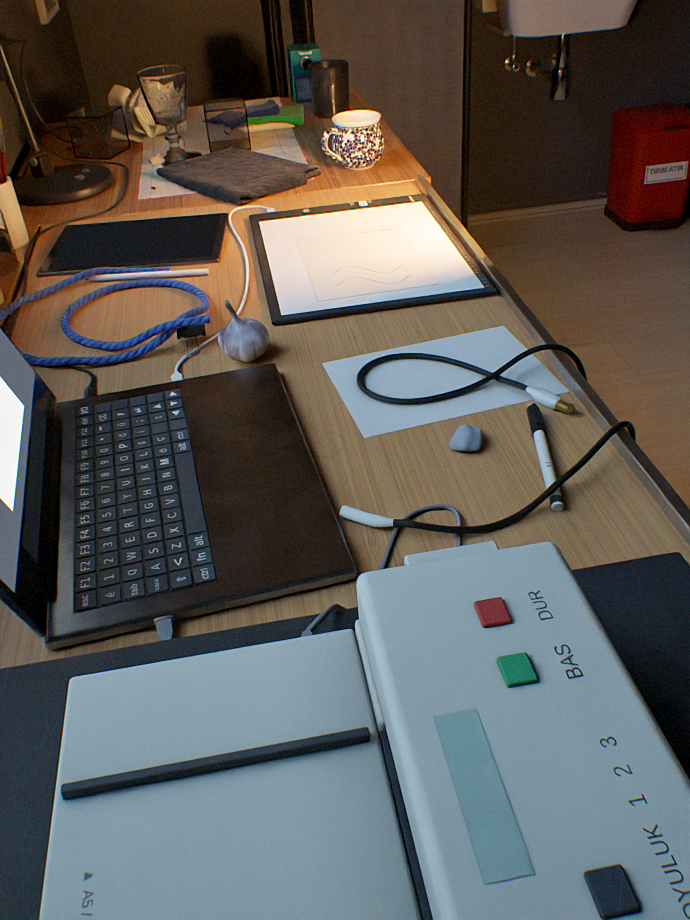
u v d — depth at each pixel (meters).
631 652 0.471
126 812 0.362
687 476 1.879
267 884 0.333
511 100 2.953
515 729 0.334
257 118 1.616
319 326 0.948
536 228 3.117
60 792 0.372
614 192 3.067
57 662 0.492
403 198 1.250
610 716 0.336
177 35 2.655
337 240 1.129
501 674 0.356
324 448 0.754
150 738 0.392
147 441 0.755
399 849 0.341
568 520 0.654
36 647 0.582
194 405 0.802
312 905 0.325
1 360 0.724
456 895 0.283
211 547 0.635
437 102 2.465
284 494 0.682
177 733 0.394
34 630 0.561
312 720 0.395
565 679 0.352
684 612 0.492
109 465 0.729
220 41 2.686
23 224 1.207
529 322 0.894
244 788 0.368
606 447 0.727
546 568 0.406
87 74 2.676
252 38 2.697
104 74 2.684
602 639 0.368
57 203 1.347
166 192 1.366
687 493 1.832
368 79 2.397
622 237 2.996
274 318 0.955
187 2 2.607
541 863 0.290
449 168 2.589
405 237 1.122
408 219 1.177
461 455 0.732
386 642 0.375
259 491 0.687
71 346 0.948
